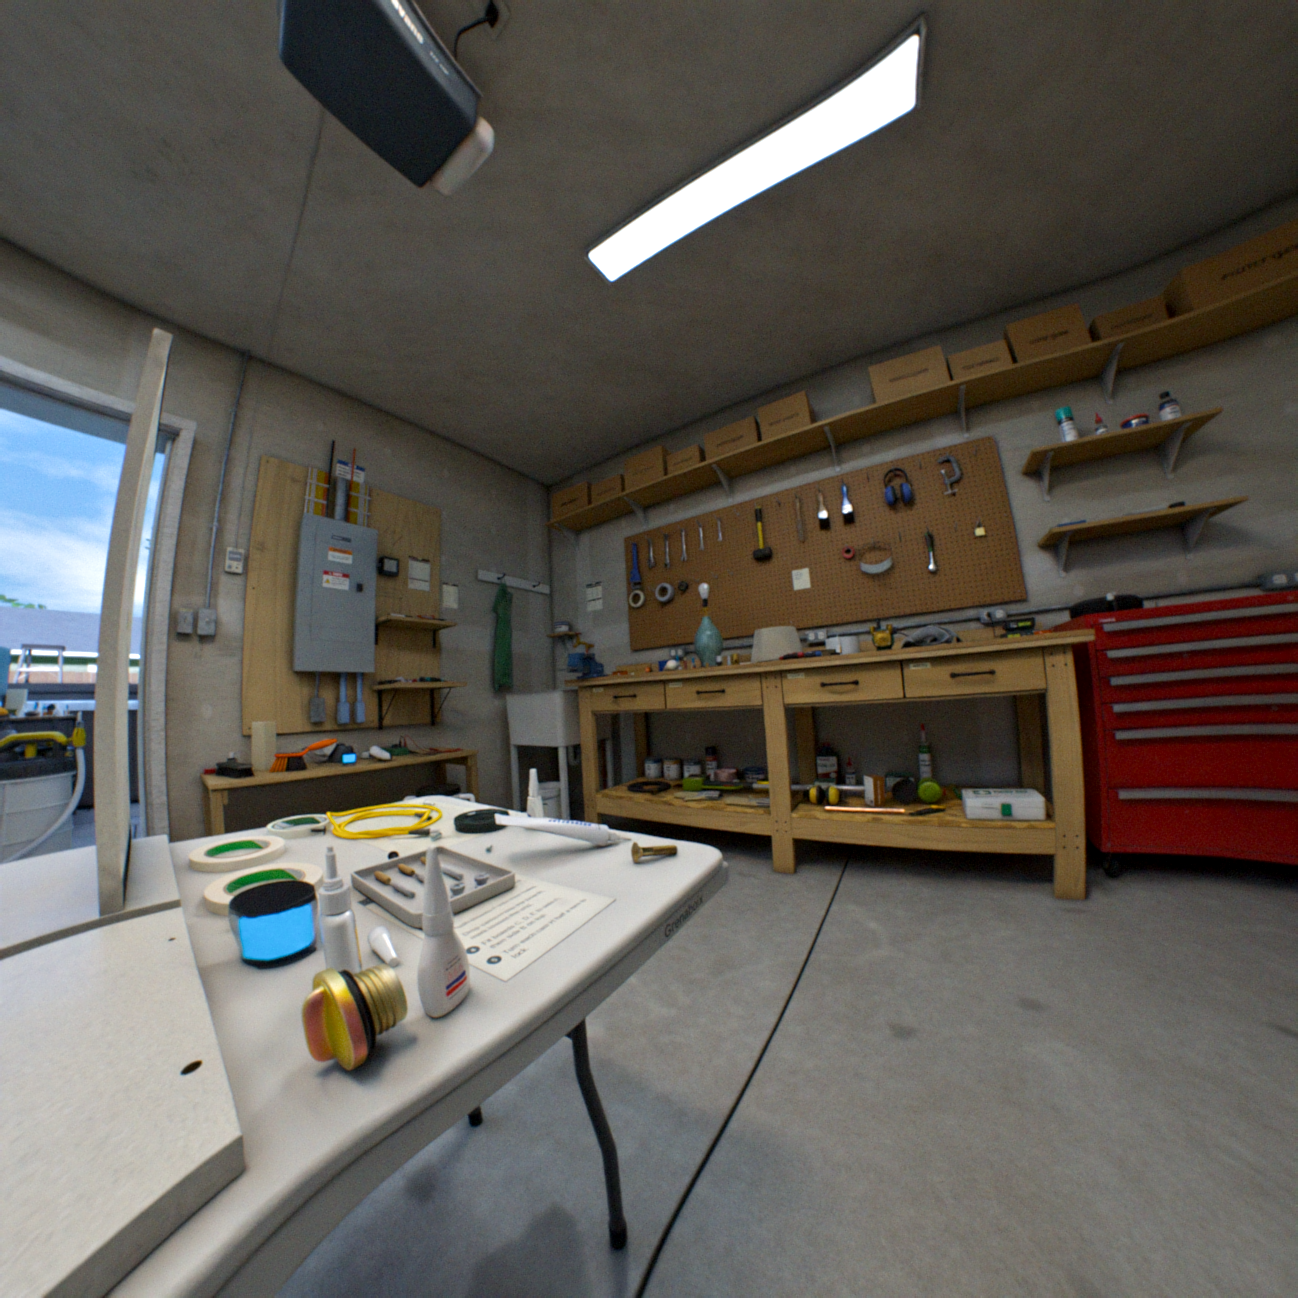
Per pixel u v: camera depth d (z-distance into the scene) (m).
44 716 1.969
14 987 0.189
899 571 2.013
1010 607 1.748
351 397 2.196
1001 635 1.599
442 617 2.609
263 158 0.990
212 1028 0.169
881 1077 0.681
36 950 0.218
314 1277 0.411
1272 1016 0.652
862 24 0.836
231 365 1.668
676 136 1.099
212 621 1.574
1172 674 1.087
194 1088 0.137
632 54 0.881
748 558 2.478
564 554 3.388
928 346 1.952
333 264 1.395
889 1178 0.492
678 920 0.383
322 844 0.532
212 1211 0.111
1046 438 1.658
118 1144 0.119
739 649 2.511
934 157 1.115
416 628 2.435
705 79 0.942
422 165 0.928
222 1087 0.139
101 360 1.259
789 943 1.211
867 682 1.584
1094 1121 0.521
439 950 0.230
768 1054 0.790
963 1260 0.403
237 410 1.680
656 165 1.193
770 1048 0.807
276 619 1.824
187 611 1.497
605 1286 0.401
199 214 1.093
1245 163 1.129
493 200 1.268
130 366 1.333
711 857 0.467
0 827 1.149
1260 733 0.955
